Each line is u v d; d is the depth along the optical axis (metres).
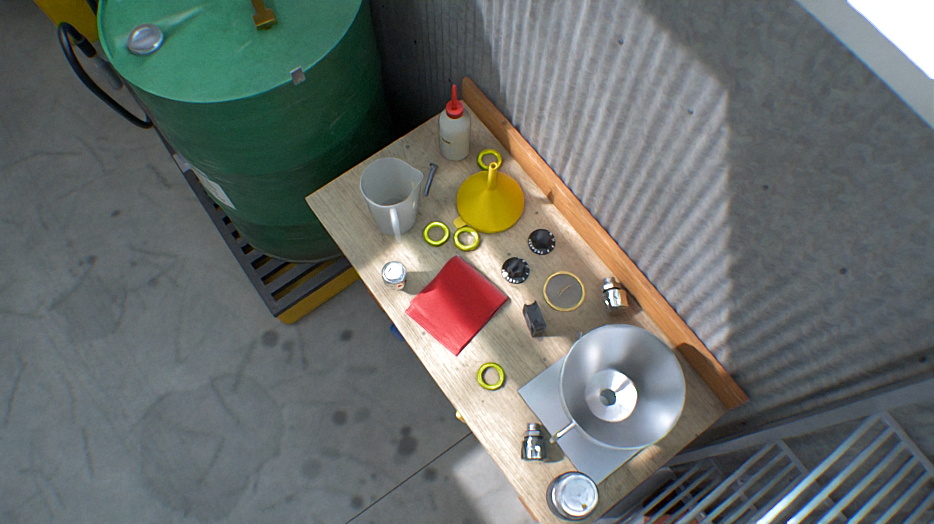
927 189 0.659
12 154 2.441
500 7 1.227
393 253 1.474
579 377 1.244
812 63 0.698
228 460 2.045
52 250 2.300
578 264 1.458
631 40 0.951
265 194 1.651
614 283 1.395
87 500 2.005
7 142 2.461
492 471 2.022
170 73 1.313
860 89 0.665
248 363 2.149
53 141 2.456
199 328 2.192
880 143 0.685
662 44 0.902
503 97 1.458
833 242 0.835
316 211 1.512
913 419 0.879
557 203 1.483
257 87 1.296
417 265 1.463
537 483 1.303
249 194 1.656
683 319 1.342
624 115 1.090
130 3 1.381
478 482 2.012
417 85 1.902
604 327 1.199
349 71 1.422
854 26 0.621
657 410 1.204
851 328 0.894
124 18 1.367
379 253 1.475
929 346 0.778
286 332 2.183
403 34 1.761
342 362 2.146
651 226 1.223
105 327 2.199
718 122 0.892
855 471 1.096
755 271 1.020
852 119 0.697
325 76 1.353
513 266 1.422
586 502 1.176
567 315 1.419
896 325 0.817
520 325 1.413
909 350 0.815
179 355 2.162
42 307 2.227
